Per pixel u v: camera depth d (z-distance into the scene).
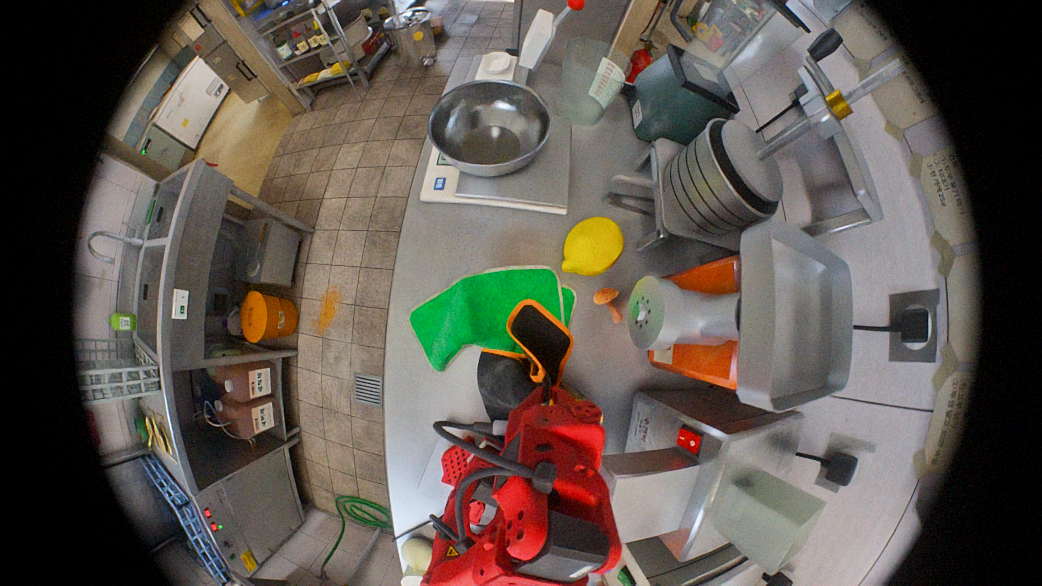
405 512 0.325
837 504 0.095
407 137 1.232
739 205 0.223
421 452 0.339
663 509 0.185
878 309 0.114
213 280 0.772
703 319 0.191
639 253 0.394
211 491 0.315
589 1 0.726
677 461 0.206
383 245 1.181
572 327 0.374
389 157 1.214
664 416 0.275
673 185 0.299
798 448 0.197
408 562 0.271
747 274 0.138
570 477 0.113
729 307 0.162
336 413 1.089
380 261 1.174
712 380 0.229
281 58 0.676
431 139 0.275
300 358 1.087
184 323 0.367
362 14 0.813
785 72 0.178
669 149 0.328
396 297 0.354
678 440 0.228
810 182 0.208
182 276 0.351
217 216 0.475
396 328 0.350
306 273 1.124
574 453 0.135
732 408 0.251
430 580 0.101
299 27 0.645
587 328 0.376
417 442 0.340
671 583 0.152
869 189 0.079
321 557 0.655
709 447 0.189
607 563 0.074
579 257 0.324
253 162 1.106
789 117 0.212
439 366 0.331
